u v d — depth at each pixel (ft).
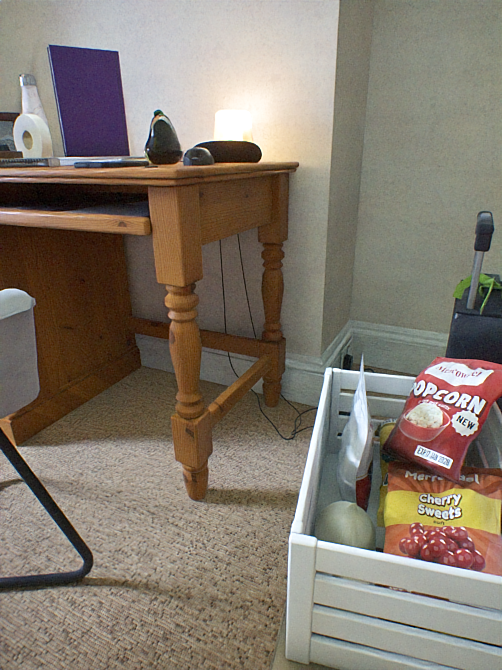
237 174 2.917
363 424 1.728
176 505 3.379
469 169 4.376
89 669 2.308
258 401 4.757
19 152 3.720
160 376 5.352
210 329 5.023
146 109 4.390
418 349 5.184
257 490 3.518
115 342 5.133
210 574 2.820
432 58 4.189
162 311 5.251
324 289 4.240
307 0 3.430
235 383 3.823
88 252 4.544
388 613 1.209
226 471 3.733
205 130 4.190
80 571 2.745
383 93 4.473
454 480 1.574
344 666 1.341
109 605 2.635
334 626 1.284
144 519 3.254
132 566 2.883
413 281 5.002
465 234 4.597
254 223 3.543
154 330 5.062
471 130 4.254
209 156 2.819
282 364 4.485
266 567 2.862
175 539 3.081
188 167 2.493
